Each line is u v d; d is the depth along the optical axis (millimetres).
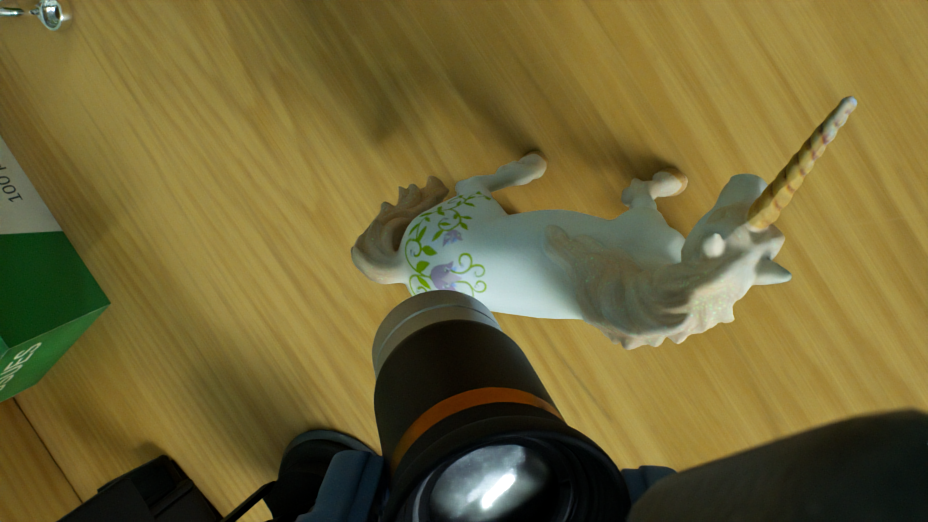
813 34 214
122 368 407
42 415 461
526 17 250
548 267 194
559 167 261
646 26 234
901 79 207
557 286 192
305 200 315
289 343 344
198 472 405
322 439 347
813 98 219
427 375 142
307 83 297
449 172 281
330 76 291
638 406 276
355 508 126
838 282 232
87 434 444
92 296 388
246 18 300
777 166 229
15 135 389
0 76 380
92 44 343
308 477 335
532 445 127
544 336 284
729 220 150
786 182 140
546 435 115
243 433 378
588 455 123
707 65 230
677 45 232
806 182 227
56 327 366
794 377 247
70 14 341
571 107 253
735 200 161
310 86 296
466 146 274
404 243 215
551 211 209
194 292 362
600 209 259
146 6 321
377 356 172
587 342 277
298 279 330
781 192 142
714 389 261
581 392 284
